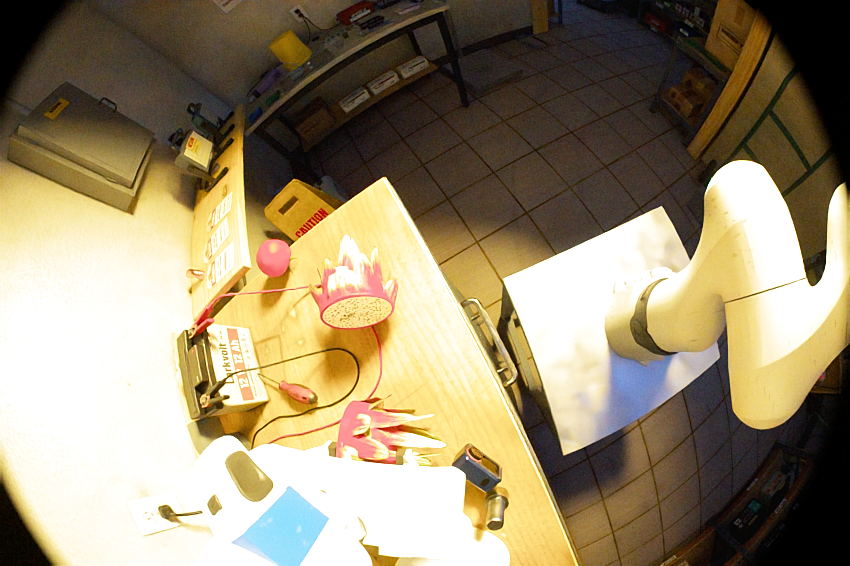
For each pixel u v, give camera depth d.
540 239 1.133
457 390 0.294
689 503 0.460
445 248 1.292
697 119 0.664
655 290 0.258
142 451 0.249
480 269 1.211
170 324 0.469
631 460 0.742
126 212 0.409
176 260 0.559
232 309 0.472
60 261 0.188
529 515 0.223
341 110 1.483
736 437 0.420
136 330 0.366
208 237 0.583
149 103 0.516
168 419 0.348
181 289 0.544
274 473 0.163
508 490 0.243
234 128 0.719
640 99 0.986
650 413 0.765
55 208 0.168
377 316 0.320
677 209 0.855
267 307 0.430
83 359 0.206
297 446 0.355
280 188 1.319
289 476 0.163
